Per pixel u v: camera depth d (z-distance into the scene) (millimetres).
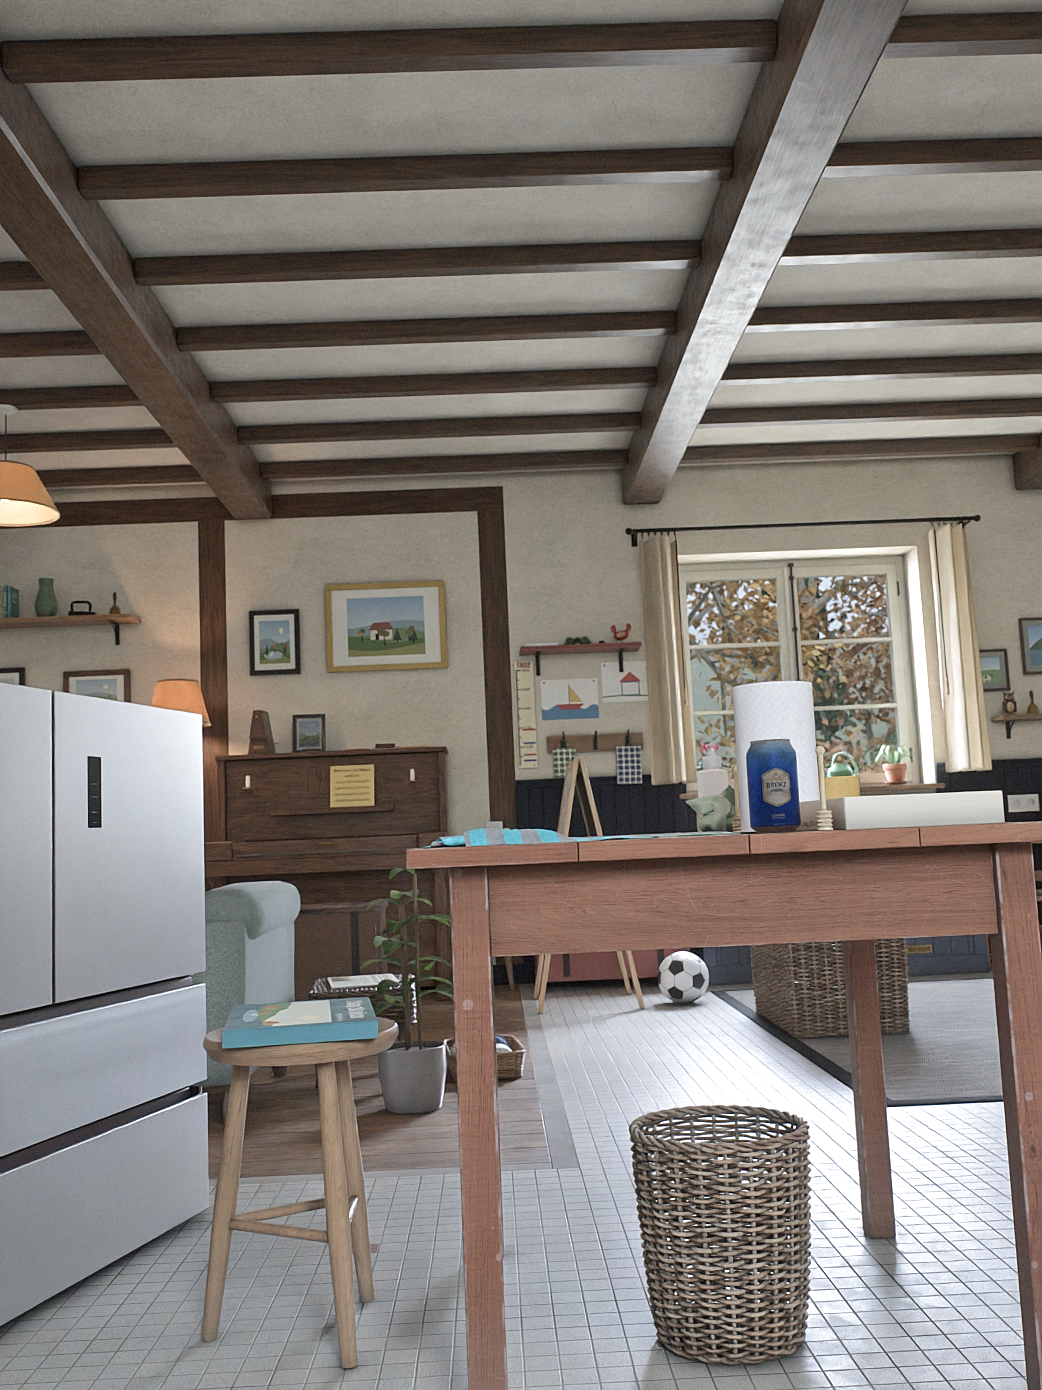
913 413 5892
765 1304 1735
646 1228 1815
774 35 3056
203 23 2988
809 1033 4367
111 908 2312
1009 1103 1601
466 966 1582
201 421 5148
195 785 2626
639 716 6625
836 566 6960
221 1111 3595
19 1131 2028
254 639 6614
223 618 6638
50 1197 2089
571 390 5350
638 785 6562
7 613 6469
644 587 6570
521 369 5277
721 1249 1738
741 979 6044
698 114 3458
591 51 3046
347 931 5396
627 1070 3949
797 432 6280
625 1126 3192
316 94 3289
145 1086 2375
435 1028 5023
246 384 5263
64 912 2179
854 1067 2296
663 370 5105
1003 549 6763
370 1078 4004
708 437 6298
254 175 3584
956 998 5187
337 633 6626
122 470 6366
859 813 1643
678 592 6550
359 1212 2034
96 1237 2199
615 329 4734
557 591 6690
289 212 3893
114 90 3234
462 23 3030
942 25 3067
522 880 1608
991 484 6802
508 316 4732
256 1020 1900
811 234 4187
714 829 2177
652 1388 1678
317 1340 1891
